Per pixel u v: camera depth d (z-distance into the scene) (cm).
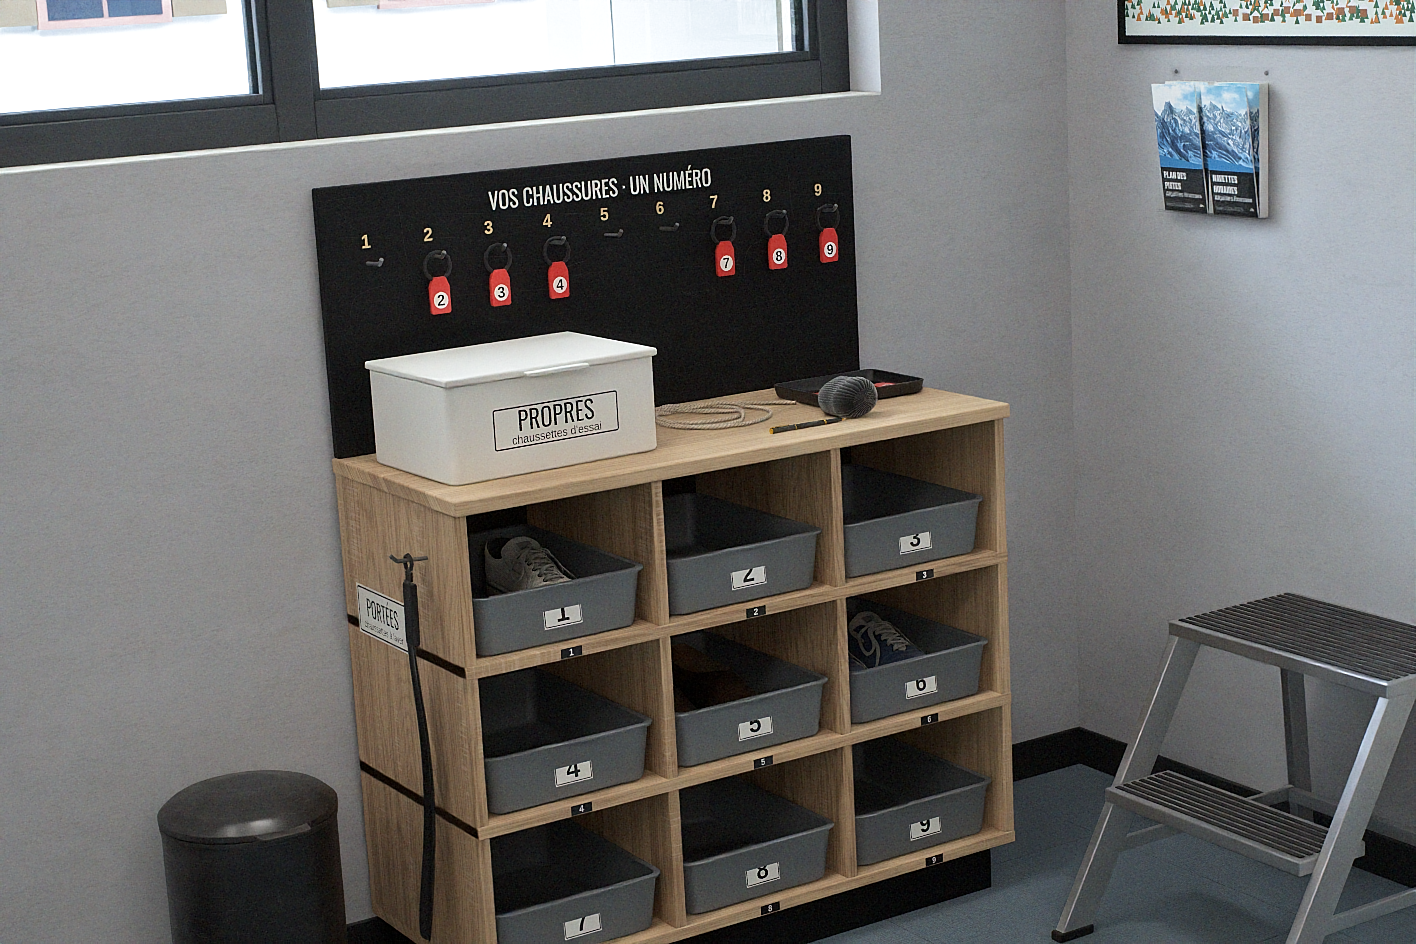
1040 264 429.8
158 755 355.2
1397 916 375.9
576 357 345.9
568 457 345.7
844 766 371.0
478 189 364.8
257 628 360.5
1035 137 424.8
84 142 344.3
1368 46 367.9
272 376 355.7
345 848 373.8
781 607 359.9
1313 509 392.5
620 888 354.1
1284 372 393.2
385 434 350.6
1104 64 417.9
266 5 355.9
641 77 390.8
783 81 405.4
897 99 407.9
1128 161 416.5
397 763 358.3
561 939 350.6
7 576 339.2
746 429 366.2
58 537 342.2
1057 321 433.9
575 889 375.0
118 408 344.0
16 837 345.6
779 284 396.4
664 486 391.6
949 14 410.9
